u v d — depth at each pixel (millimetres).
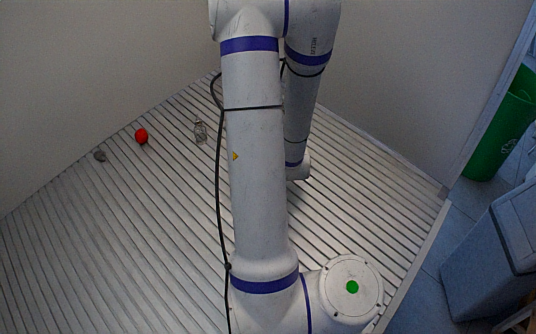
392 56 1088
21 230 1030
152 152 1290
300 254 1021
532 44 3985
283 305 620
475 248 1405
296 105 781
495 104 848
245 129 567
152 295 920
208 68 1628
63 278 930
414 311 1615
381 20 1040
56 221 1066
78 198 1135
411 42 1002
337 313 622
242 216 605
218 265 992
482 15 773
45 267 948
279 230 616
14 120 945
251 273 602
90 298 898
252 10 528
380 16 1034
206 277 966
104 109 1255
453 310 1552
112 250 1020
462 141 1044
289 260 631
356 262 688
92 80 1142
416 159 1248
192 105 1498
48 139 1099
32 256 968
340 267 681
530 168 2301
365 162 1272
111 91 1240
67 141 1176
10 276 911
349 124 1411
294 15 545
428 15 904
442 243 1879
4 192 1023
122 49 1182
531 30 658
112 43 1132
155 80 1399
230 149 596
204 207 1128
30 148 1048
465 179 2214
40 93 987
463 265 1501
